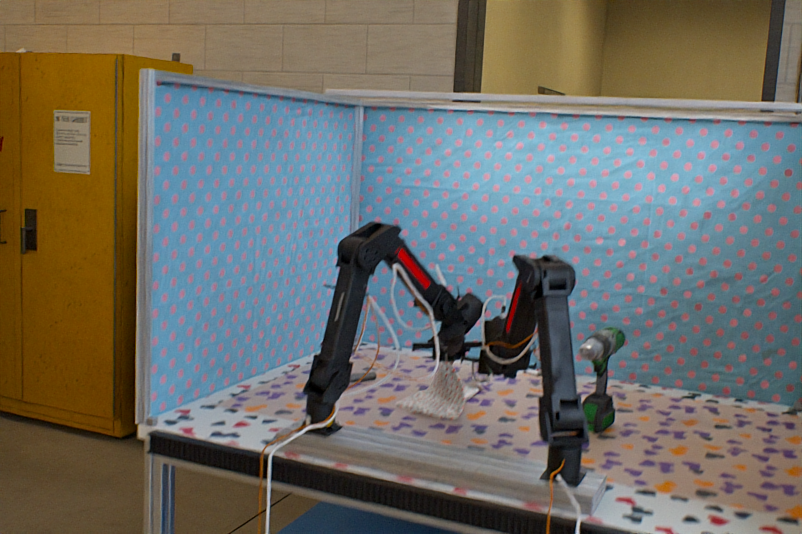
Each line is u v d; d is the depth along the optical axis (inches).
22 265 155.88
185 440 73.81
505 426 81.40
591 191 98.95
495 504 64.05
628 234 97.87
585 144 98.64
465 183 104.64
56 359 155.12
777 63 122.75
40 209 152.82
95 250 149.00
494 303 104.85
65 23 171.49
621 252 98.38
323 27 149.86
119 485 134.85
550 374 65.12
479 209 104.31
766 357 93.64
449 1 140.67
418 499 65.70
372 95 98.84
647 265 97.43
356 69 148.30
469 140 103.87
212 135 82.43
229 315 88.08
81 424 156.36
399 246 73.95
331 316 72.61
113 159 145.42
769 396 93.95
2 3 177.21
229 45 157.51
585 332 100.95
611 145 97.54
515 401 89.37
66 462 142.84
